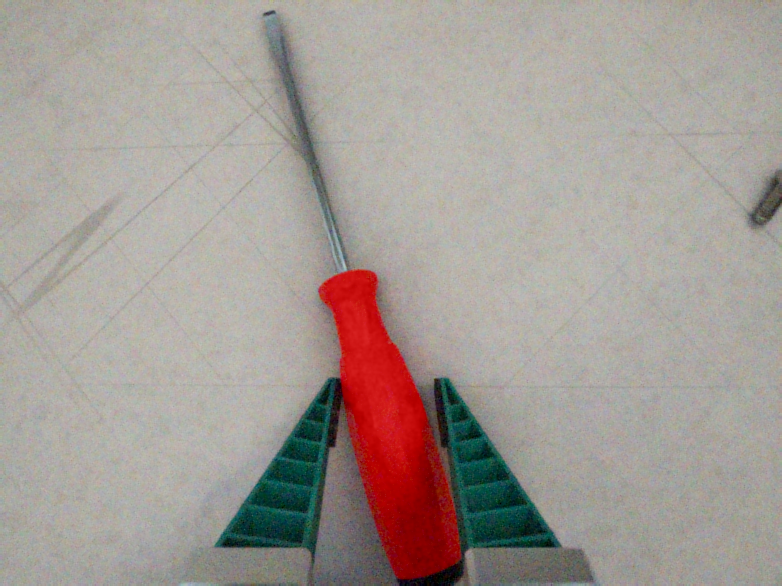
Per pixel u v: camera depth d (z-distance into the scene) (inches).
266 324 8.55
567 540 7.83
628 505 7.86
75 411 8.48
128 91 9.31
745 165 8.57
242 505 5.62
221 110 9.17
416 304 8.48
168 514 8.17
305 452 6.65
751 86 8.77
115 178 9.07
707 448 7.93
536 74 8.98
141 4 9.56
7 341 8.72
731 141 8.64
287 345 8.48
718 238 8.41
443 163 8.82
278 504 6.03
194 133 9.13
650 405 8.07
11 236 9.00
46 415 8.50
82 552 8.14
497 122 8.89
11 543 8.22
